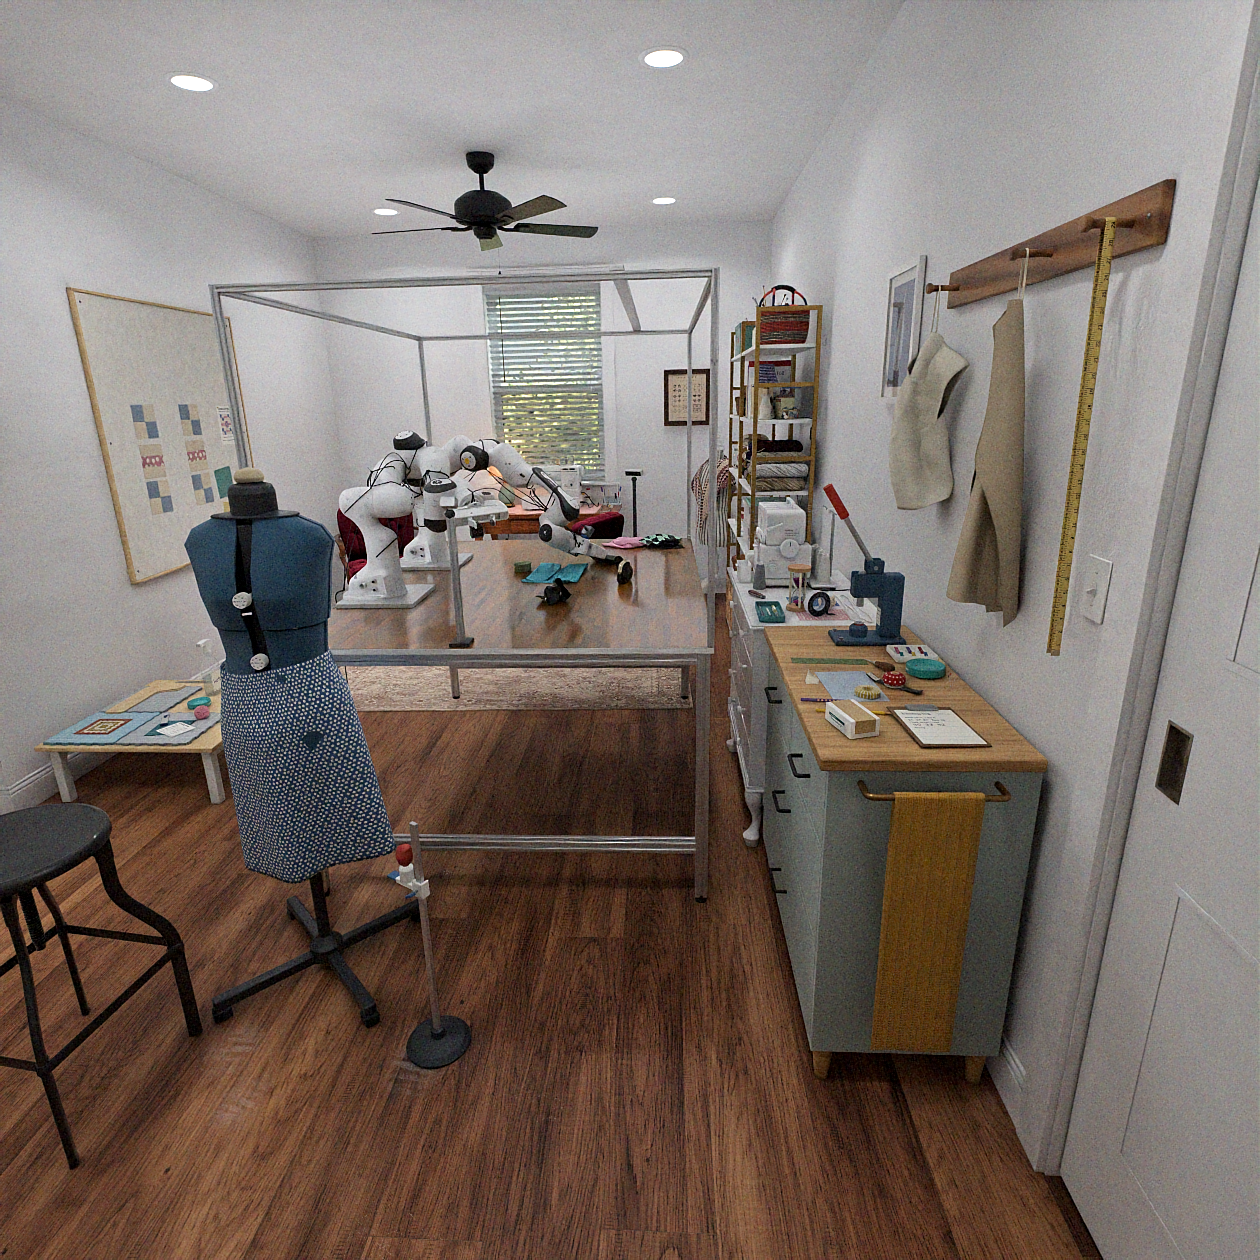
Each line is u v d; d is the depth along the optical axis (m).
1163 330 1.116
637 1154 1.578
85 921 2.339
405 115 3.195
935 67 2.098
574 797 3.000
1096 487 1.325
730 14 2.414
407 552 3.223
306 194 4.354
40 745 2.968
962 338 1.917
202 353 4.128
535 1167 1.556
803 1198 1.484
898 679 1.798
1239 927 1.030
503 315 5.584
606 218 5.105
